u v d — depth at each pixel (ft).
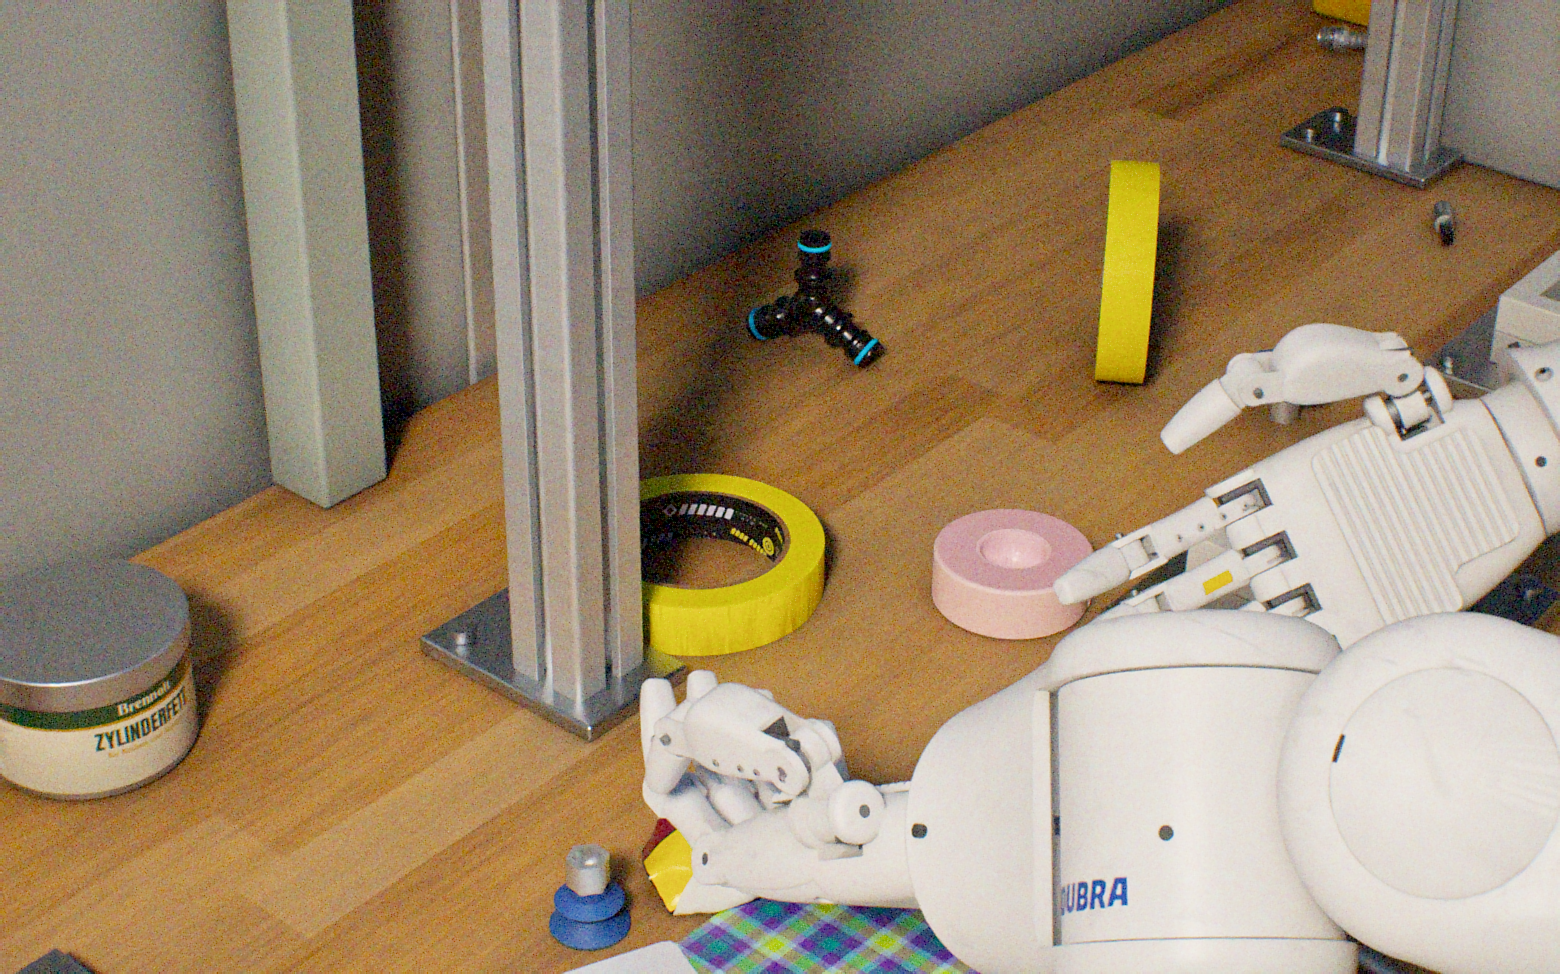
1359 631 2.834
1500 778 1.874
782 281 4.518
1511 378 2.871
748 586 3.514
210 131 3.600
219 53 3.563
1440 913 1.868
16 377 3.472
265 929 2.997
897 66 4.891
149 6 3.436
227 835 3.150
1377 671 1.930
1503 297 4.133
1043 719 2.160
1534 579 3.580
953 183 4.896
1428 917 1.872
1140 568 2.832
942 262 4.591
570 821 3.185
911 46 4.906
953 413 4.106
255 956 2.955
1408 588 2.815
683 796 2.628
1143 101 5.274
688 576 3.680
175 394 3.718
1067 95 5.296
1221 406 2.763
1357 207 4.825
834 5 4.666
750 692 2.406
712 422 4.073
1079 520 3.823
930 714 3.391
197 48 3.528
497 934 2.997
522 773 3.270
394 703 3.400
